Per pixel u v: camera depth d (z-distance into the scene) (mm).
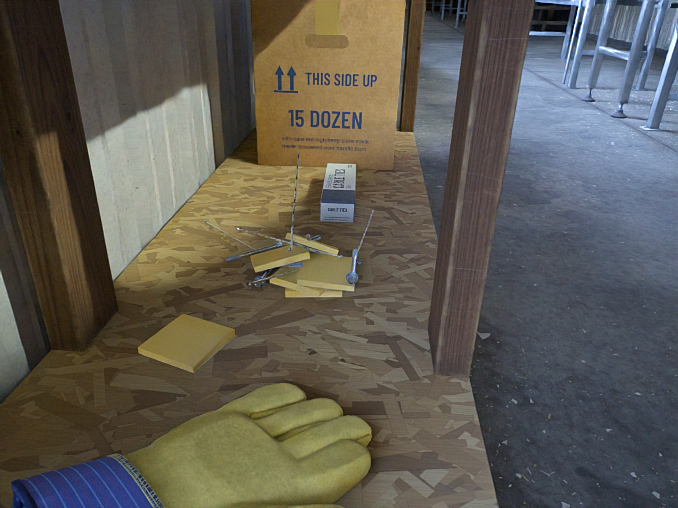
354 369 579
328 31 1095
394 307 694
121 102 795
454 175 510
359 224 935
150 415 511
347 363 588
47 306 572
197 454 396
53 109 516
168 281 740
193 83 1114
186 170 1080
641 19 2464
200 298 702
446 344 555
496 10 413
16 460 461
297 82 1145
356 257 749
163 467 384
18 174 506
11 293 578
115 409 517
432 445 486
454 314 538
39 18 489
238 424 435
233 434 423
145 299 697
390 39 1096
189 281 742
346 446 433
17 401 525
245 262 797
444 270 540
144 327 641
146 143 898
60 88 526
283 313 675
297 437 435
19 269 587
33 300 611
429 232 912
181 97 1018
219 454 400
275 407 476
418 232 911
